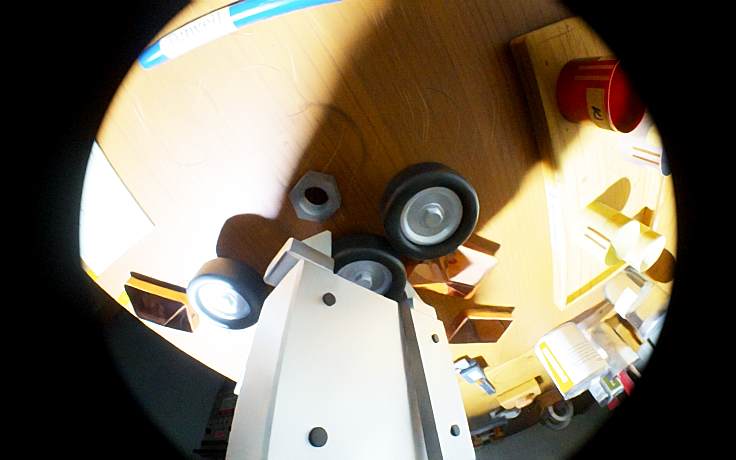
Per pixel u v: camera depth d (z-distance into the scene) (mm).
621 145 151
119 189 129
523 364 367
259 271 186
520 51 112
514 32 113
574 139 149
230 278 136
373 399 77
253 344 96
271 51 109
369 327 100
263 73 114
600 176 170
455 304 238
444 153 153
